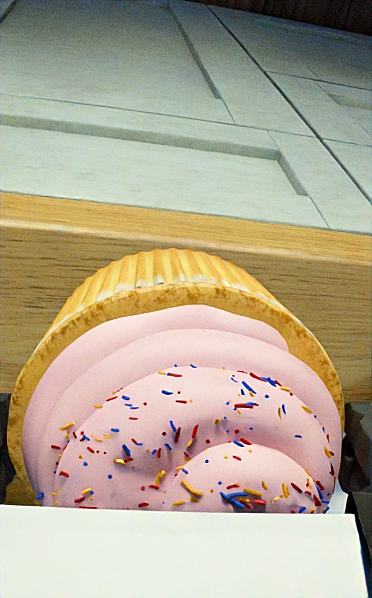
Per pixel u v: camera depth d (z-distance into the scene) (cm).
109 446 9.4
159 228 28.7
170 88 52.1
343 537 6.7
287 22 94.1
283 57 68.8
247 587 5.9
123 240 27.9
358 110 57.9
